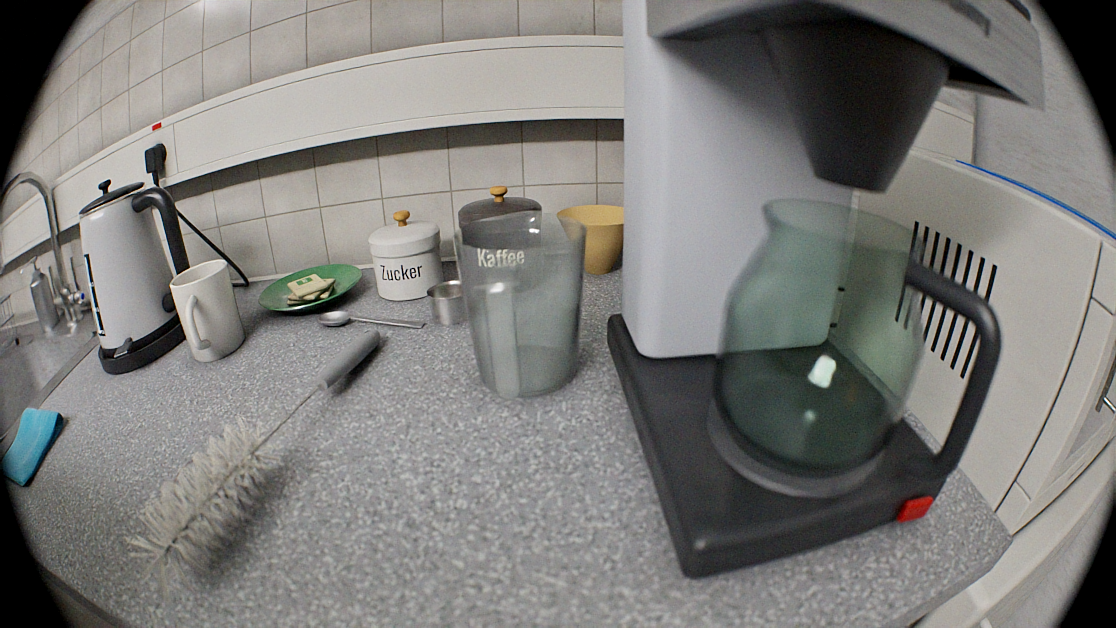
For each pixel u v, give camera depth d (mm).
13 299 543
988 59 100
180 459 289
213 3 429
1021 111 470
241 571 210
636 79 283
